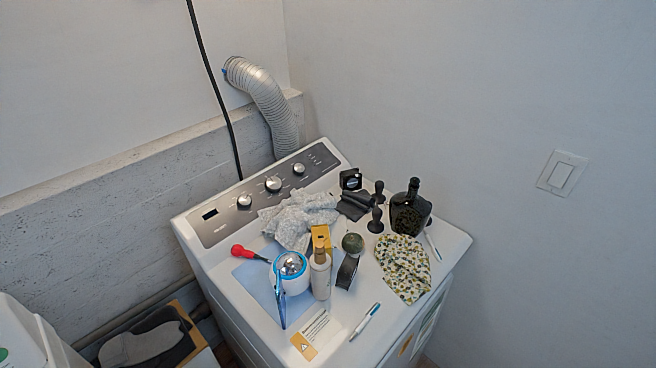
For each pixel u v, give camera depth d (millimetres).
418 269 933
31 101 814
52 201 866
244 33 1139
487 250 1055
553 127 756
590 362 982
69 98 864
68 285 993
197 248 969
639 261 764
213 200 1058
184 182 1125
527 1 683
